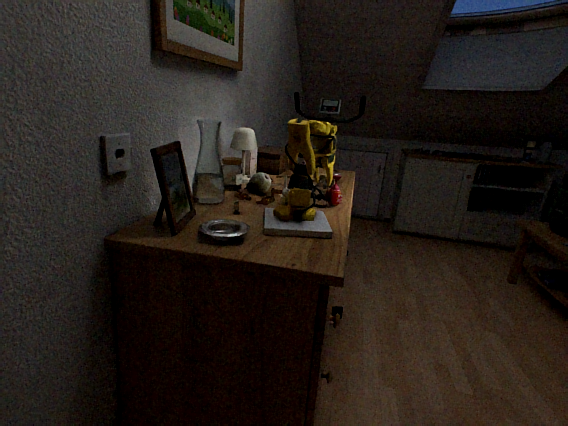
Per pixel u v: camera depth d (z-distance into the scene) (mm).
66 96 649
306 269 689
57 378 729
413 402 1536
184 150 1104
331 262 726
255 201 1109
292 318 750
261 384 817
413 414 1481
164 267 787
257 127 1858
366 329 1987
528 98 2755
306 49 2659
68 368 751
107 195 786
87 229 741
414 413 1486
